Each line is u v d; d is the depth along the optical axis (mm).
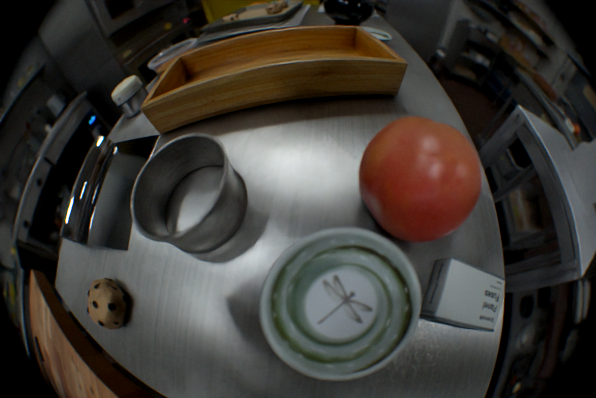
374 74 171
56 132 468
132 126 221
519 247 644
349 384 85
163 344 97
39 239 491
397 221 91
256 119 191
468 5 874
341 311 104
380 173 94
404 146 84
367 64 159
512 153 871
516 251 835
